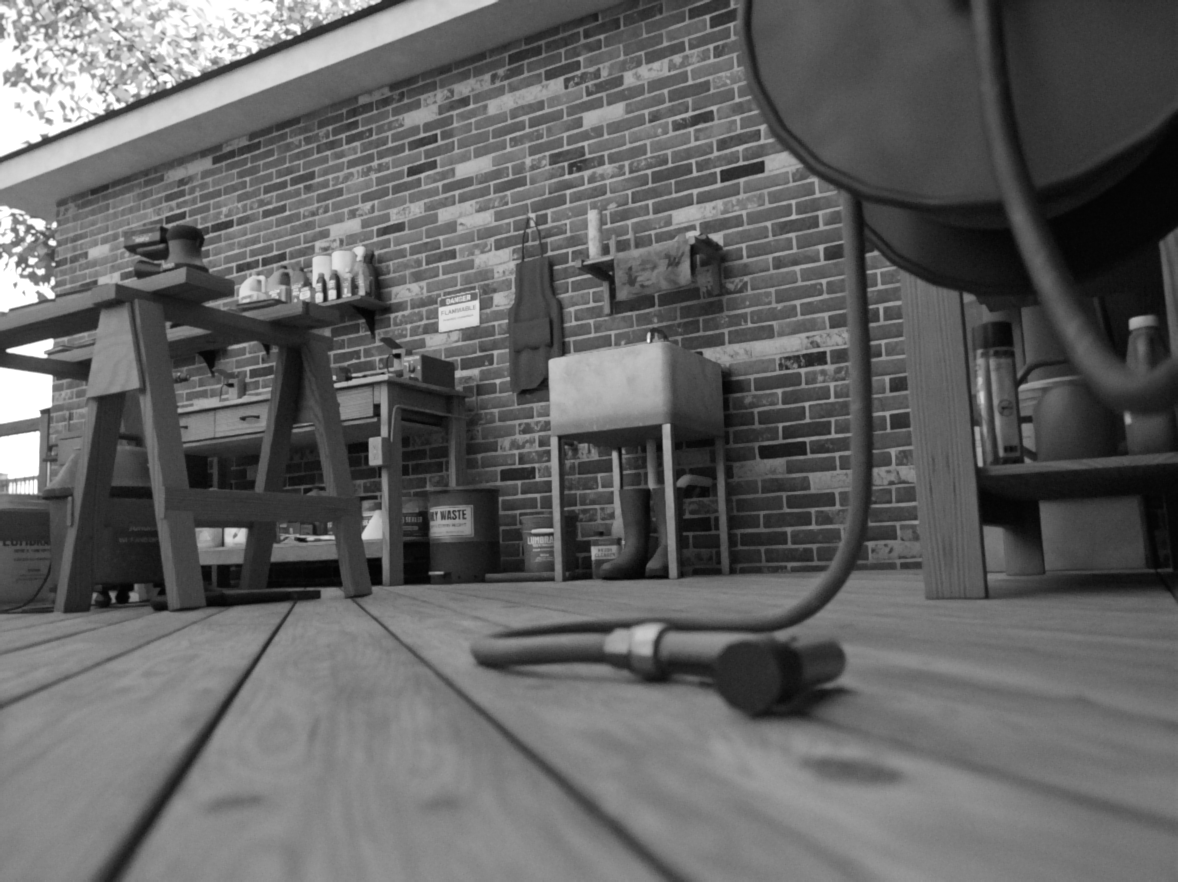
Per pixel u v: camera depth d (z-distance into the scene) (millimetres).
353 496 2664
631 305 4254
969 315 2889
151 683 734
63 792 372
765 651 476
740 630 957
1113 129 671
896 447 3647
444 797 339
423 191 4900
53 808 346
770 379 3910
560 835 287
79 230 6322
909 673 624
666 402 3449
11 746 479
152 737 488
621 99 4370
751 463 3919
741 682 480
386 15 4663
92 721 552
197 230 2369
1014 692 528
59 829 316
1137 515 2567
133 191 6075
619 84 4383
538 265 4463
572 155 4475
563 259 4450
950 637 856
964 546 1459
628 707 531
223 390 5506
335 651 951
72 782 389
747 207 4024
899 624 1024
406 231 4939
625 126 4347
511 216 4616
